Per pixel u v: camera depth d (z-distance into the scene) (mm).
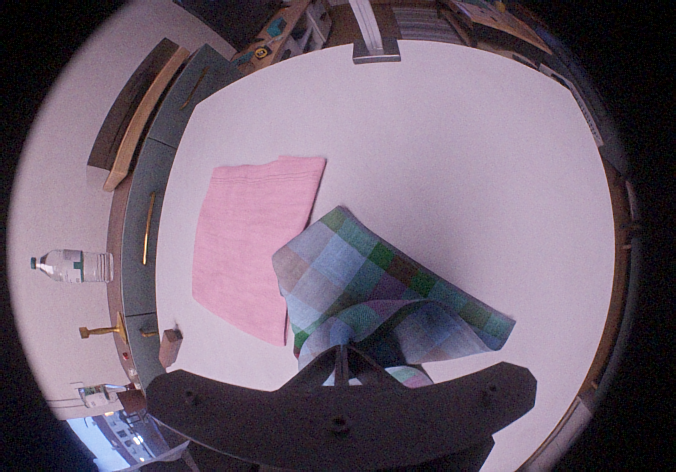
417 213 146
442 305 111
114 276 315
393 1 794
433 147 141
